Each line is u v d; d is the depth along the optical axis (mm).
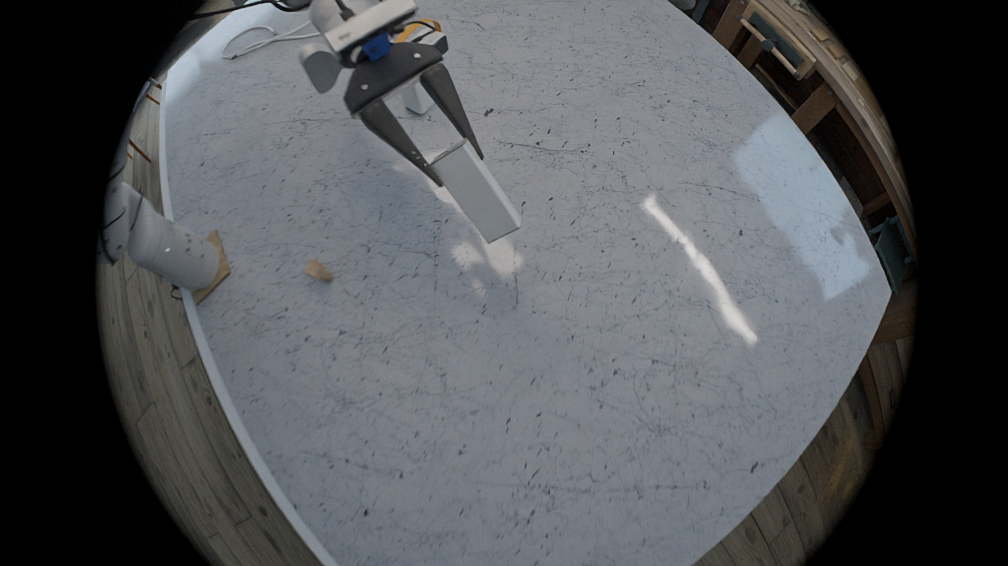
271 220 608
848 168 1402
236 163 637
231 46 733
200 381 1380
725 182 632
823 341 566
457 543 497
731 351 565
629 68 687
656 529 500
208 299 575
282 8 332
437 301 580
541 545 497
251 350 557
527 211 612
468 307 578
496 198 396
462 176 383
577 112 657
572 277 590
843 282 593
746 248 604
